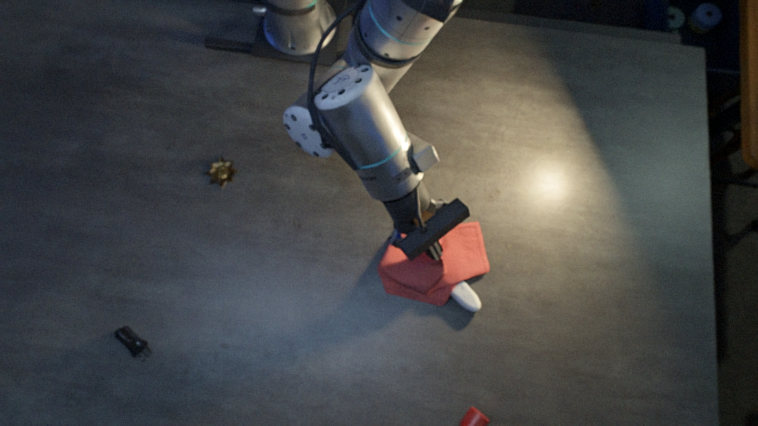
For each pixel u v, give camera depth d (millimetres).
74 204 1013
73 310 954
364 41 697
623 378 915
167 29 1128
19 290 965
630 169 1029
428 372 920
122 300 959
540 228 995
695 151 1040
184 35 1124
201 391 912
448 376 917
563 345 932
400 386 913
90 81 1092
